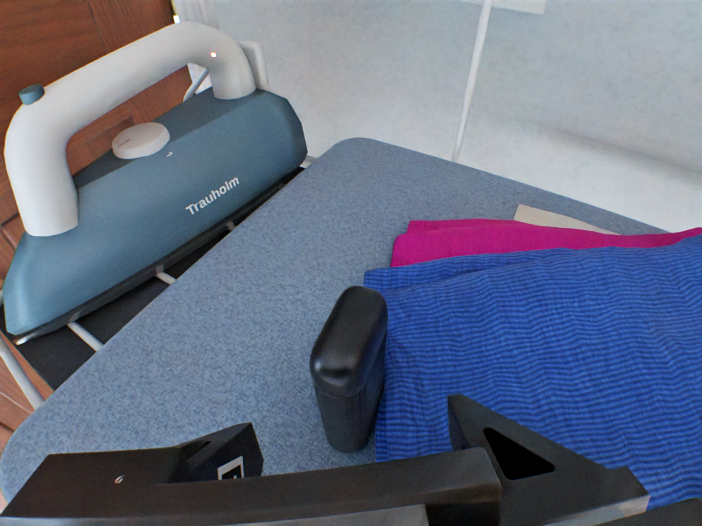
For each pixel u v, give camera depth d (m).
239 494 0.058
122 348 0.217
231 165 0.292
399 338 0.187
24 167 0.196
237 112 0.298
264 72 0.320
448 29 0.326
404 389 0.169
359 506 0.055
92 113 0.217
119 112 0.458
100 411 0.190
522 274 0.196
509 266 0.202
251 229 0.284
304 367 0.207
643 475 0.131
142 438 0.181
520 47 0.305
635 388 0.156
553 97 0.316
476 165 0.401
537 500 0.074
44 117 0.194
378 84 0.400
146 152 0.255
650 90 0.271
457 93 0.361
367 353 0.120
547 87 0.314
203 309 0.235
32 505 0.058
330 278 0.249
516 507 0.074
